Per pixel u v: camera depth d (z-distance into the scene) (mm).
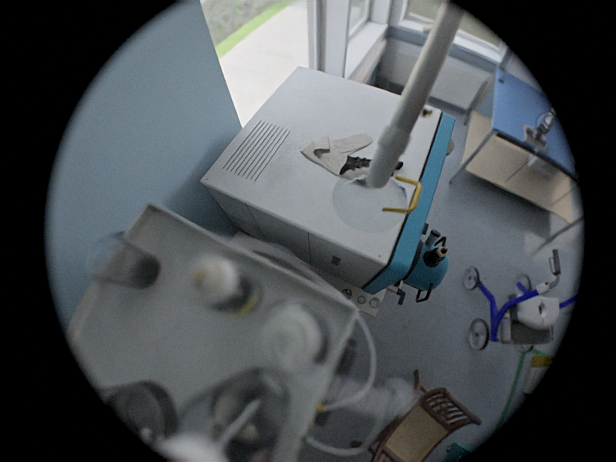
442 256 736
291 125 855
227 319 365
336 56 1650
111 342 348
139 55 459
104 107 447
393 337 1838
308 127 850
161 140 639
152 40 466
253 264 398
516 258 2063
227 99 809
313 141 812
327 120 862
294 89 934
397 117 440
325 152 791
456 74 2342
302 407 317
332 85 942
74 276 530
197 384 328
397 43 2453
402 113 433
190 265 201
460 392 1658
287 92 928
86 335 350
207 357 343
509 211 2254
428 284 826
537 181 2131
